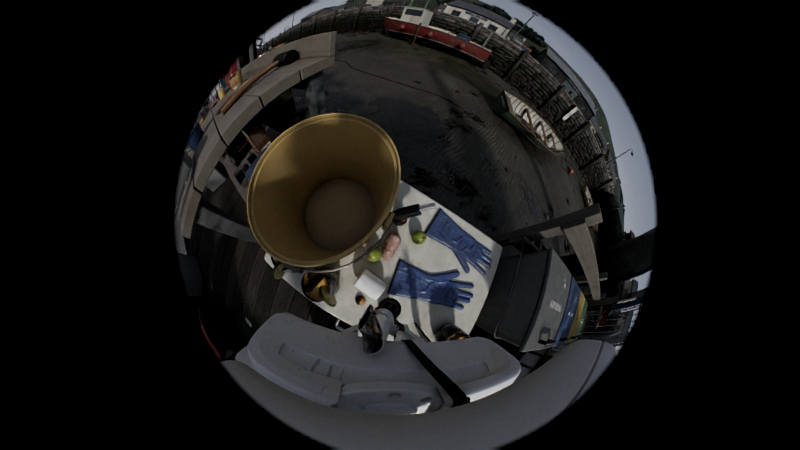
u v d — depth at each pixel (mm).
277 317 64
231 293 402
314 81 222
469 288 457
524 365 532
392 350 82
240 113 74
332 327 696
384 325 89
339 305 340
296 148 219
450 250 474
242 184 446
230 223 180
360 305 358
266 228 160
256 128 358
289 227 248
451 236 479
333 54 171
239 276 503
